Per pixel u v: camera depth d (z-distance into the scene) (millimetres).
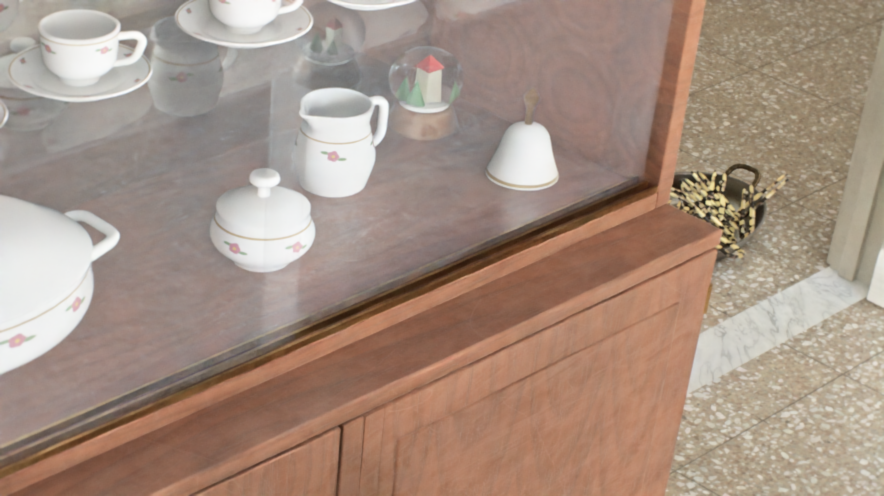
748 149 3813
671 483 2905
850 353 3232
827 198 3671
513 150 2032
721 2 4402
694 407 3073
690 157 3768
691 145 3810
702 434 3014
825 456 2986
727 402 3090
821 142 3861
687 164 3743
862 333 3286
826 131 3903
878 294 3342
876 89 3241
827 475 2946
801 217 3603
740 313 3313
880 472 2960
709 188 3544
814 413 3081
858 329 3296
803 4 4429
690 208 3544
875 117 3265
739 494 2893
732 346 3226
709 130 3869
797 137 3872
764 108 3968
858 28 4341
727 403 3088
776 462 2965
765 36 4265
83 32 1612
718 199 3551
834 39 4280
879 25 4364
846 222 3396
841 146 3853
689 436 3007
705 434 3015
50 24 1592
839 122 3941
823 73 4129
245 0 1661
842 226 3405
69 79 1586
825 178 3737
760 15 4358
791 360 3203
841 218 3401
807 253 3495
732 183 3612
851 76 4128
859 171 3333
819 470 2955
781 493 2901
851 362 3210
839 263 3442
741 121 3912
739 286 3385
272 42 1665
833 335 3275
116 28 1577
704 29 4271
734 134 3862
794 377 3162
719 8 4373
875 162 3286
